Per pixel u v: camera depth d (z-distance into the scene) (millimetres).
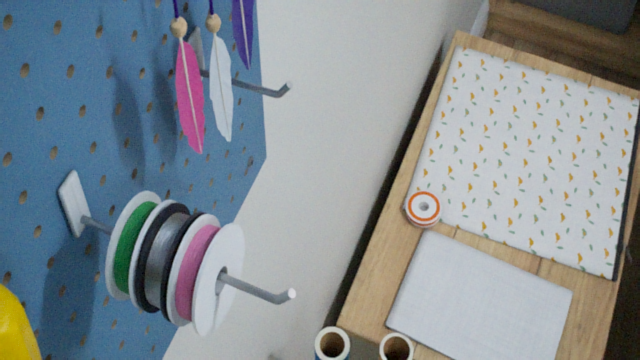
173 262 408
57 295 450
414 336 1283
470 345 1276
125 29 438
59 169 416
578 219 1394
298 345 1207
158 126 508
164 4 471
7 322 302
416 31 1380
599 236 1374
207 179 610
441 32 1639
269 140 807
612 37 2119
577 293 1329
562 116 1517
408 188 1440
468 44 1620
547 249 1368
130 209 421
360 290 1335
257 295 412
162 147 522
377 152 1360
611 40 2114
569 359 1269
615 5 2066
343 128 1085
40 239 418
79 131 424
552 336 1282
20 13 352
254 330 955
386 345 951
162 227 416
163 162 530
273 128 808
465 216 1404
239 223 793
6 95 359
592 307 1315
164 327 613
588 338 1287
